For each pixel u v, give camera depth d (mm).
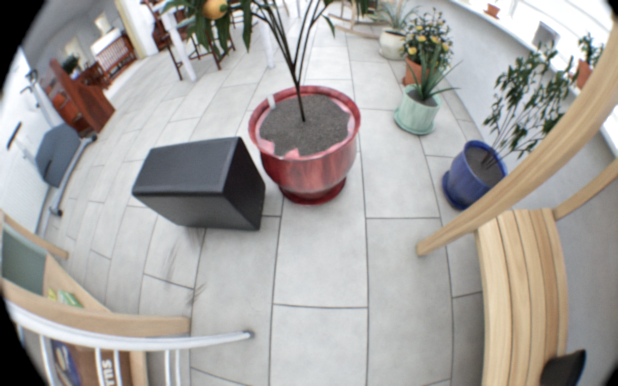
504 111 695
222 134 911
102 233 639
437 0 992
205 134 920
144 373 257
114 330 206
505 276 313
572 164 342
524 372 181
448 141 871
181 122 992
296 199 724
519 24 463
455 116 971
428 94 831
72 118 877
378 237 656
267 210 710
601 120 63
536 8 297
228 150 467
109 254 590
